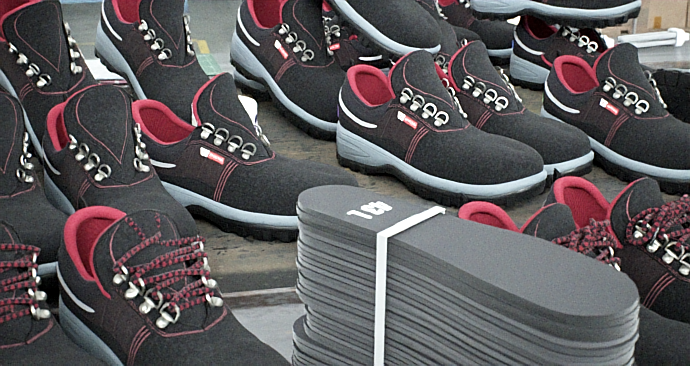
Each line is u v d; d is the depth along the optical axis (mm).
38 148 1183
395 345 693
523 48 1650
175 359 671
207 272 716
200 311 704
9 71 1199
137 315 695
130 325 699
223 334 693
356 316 710
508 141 1132
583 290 596
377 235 668
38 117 1174
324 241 714
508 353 606
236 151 1040
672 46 2018
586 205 911
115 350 726
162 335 685
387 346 698
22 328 681
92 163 972
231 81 1056
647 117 1211
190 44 1399
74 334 773
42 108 1171
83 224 800
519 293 591
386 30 1289
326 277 720
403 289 673
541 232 751
